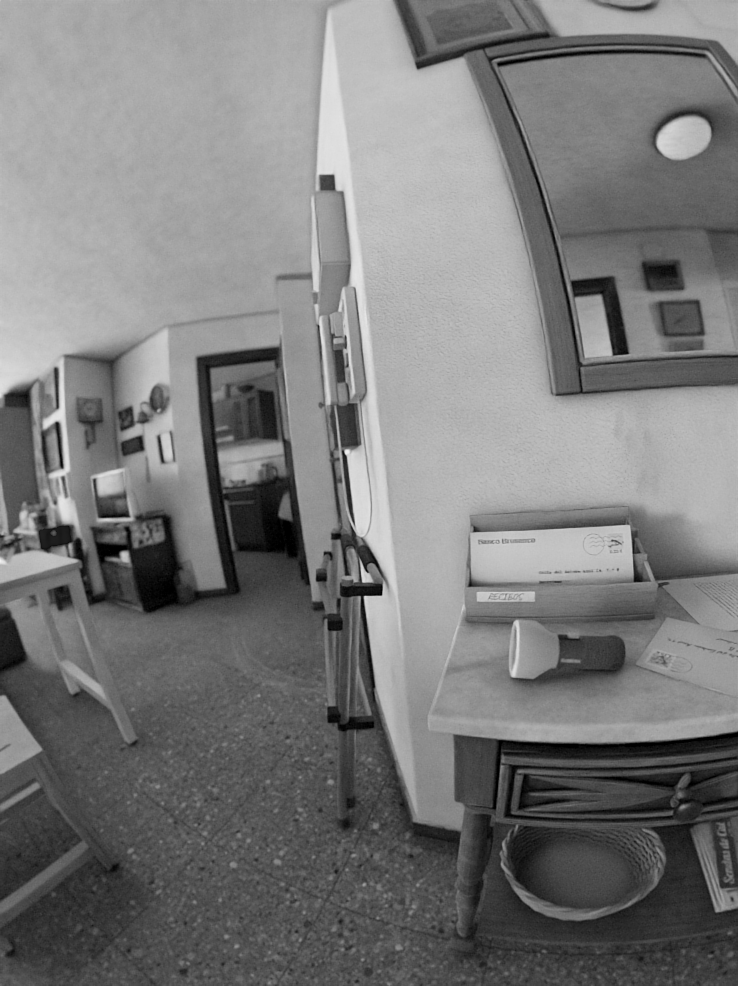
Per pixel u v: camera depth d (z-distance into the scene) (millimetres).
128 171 926
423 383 549
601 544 389
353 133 517
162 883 497
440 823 663
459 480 548
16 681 1289
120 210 1129
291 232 1654
